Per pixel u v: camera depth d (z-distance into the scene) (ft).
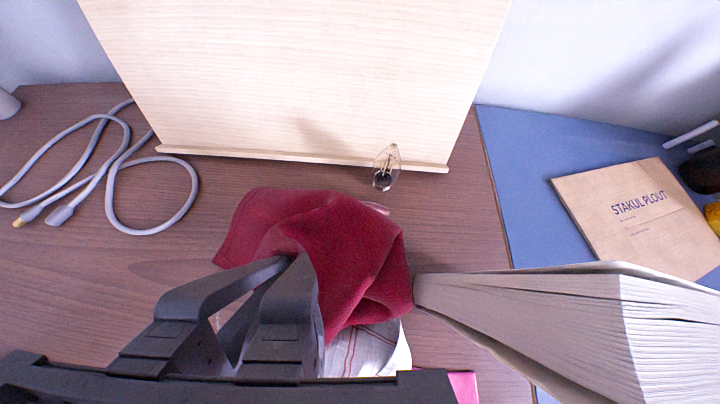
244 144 0.821
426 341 0.613
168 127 0.775
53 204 0.733
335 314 0.503
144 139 0.859
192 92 0.677
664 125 1.101
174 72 0.631
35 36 0.823
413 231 0.758
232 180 0.812
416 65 0.599
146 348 0.174
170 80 0.649
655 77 0.842
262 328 0.200
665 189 0.888
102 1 0.491
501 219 0.805
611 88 0.940
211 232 0.722
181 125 0.768
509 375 0.580
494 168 0.897
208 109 0.720
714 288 0.704
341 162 0.816
